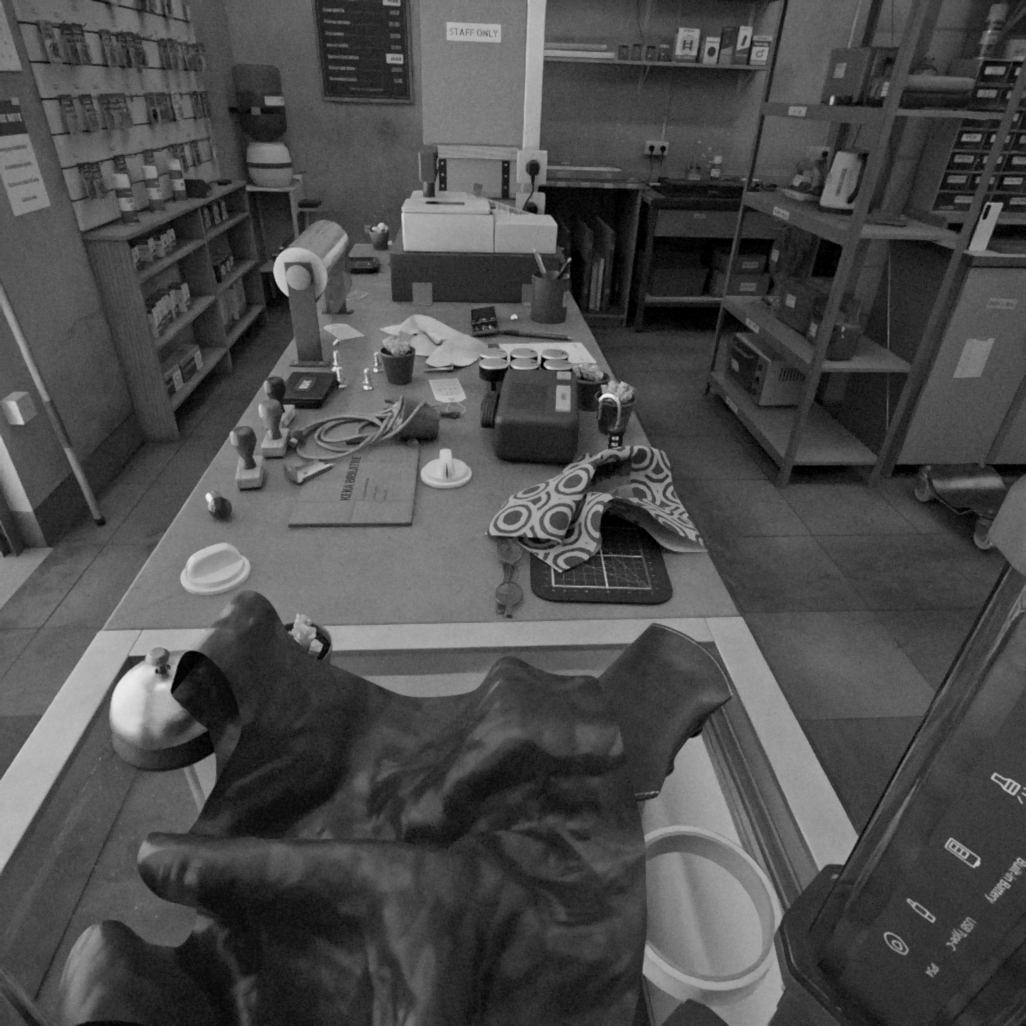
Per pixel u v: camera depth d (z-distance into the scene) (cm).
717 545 230.5
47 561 210.9
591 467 69.3
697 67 402.4
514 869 36.7
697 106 428.7
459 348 115.6
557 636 56.5
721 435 304.8
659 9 400.0
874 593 210.8
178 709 43.5
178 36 316.7
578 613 59.1
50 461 218.8
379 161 433.3
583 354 113.7
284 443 81.3
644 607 60.1
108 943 29.3
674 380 361.2
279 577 62.0
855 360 246.3
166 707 43.3
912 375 242.2
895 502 259.0
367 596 60.1
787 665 183.0
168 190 304.4
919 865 15.5
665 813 64.4
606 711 45.7
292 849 32.6
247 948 34.6
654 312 471.0
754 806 146.3
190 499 72.9
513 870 36.5
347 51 399.6
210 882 32.7
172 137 309.1
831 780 152.5
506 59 250.4
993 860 14.0
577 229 450.0
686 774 58.1
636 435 90.0
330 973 31.7
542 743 40.5
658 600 60.4
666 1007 64.7
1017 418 261.8
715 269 425.7
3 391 196.8
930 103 203.8
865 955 17.7
